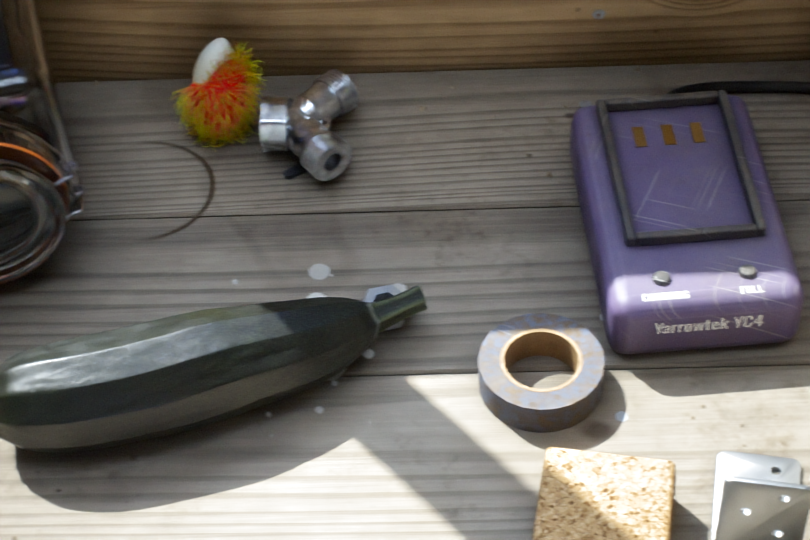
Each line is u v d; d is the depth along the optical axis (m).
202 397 0.864
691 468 0.869
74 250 0.986
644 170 0.953
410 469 0.875
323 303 0.897
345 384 0.913
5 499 0.872
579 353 0.897
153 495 0.870
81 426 0.857
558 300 0.947
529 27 1.056
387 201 1.003
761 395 0.898
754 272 0.896
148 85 1.079
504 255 0.971
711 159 0.956
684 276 0.899
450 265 0.968
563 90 1.061
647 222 0.926
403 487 0.868
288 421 0.898
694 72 1.068
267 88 1.073
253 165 1.027
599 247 0.924
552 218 0.989
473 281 0.959
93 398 0.853
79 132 1.052
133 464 0.883
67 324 0.949
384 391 0.909
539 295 0.950
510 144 1.031
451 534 0.848
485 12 1.048
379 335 0.935
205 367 0.862
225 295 0.959
